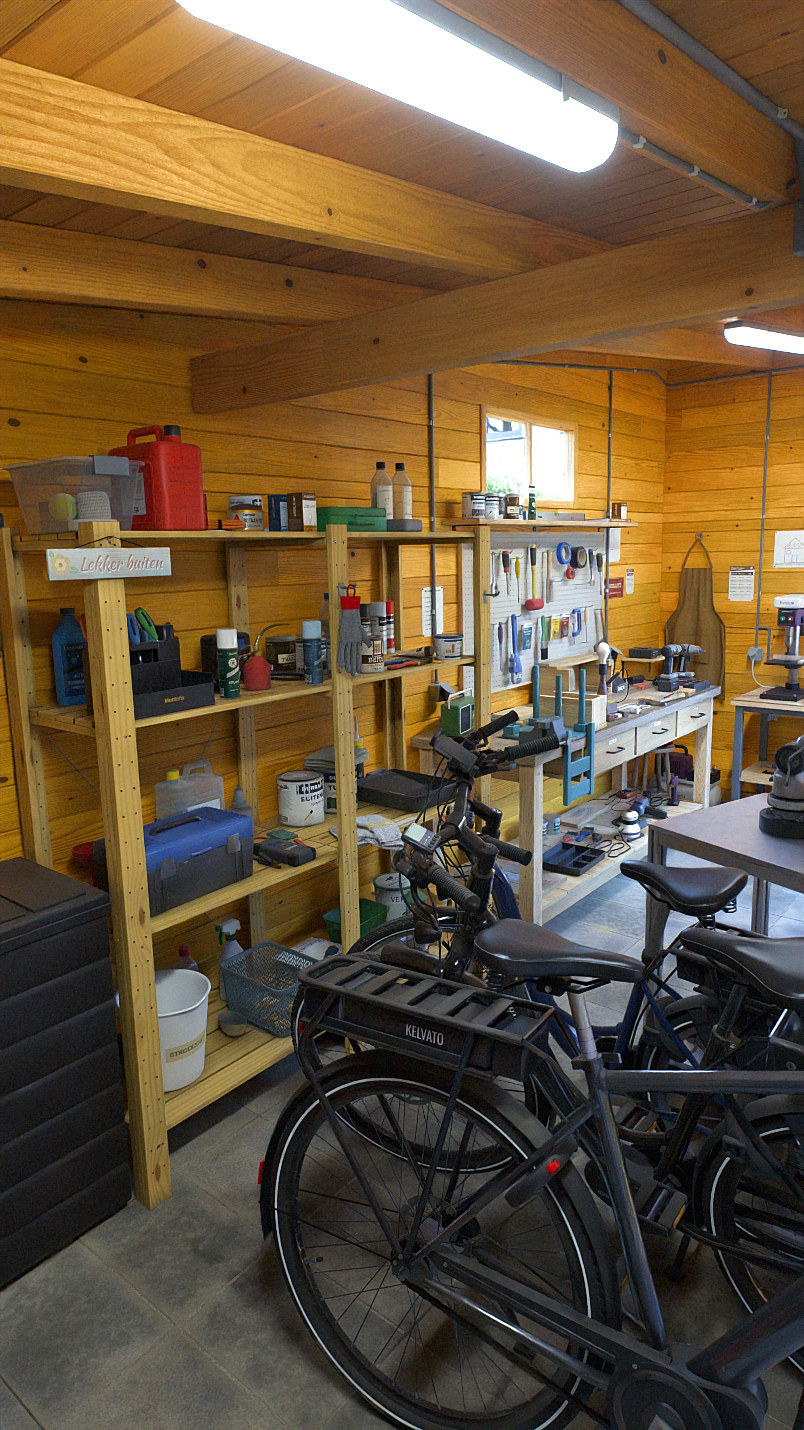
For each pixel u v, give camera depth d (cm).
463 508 368.4
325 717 326.6
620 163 160.7
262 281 205.5
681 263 166.3
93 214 160.8
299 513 248.3
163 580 265.4
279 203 135.9
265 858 257.8
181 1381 175.9
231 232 180.3
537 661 439.4
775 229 155.1
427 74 77.2
